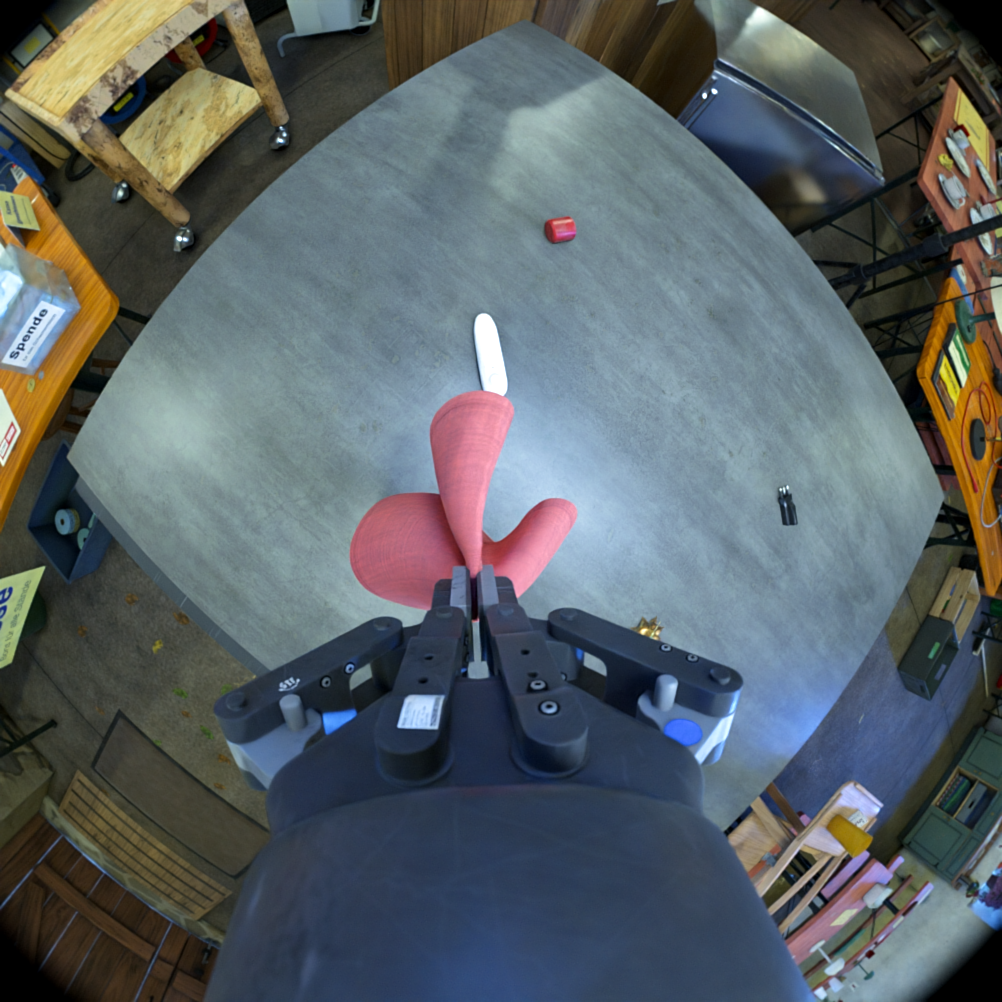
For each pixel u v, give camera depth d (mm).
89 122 461
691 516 684
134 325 1146
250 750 75
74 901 840
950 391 703
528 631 115
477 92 582
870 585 768
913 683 1647
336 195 571
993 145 824
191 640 1253
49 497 1034
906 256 773
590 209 625
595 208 626
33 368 454
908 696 1796
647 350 654
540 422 639
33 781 997
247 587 598
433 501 291
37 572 656
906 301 1582
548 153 609
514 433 636
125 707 1222
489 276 614
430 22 743
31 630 1050
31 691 1137
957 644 1573
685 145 639
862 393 728
